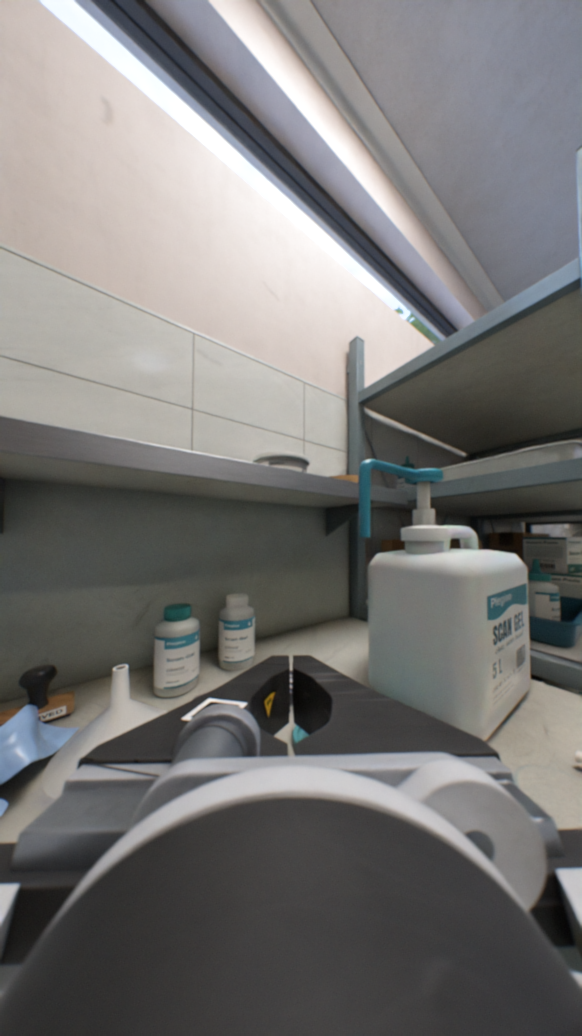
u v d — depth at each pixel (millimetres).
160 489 372
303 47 609
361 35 608
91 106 379
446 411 723
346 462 674
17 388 326
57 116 357
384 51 628
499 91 684
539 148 783
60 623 330
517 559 320
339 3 571
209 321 473
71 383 357
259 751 51
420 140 768
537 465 365
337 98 677
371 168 771
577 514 834
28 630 313
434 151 790
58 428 214
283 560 530
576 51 627
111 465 235
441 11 580
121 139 400
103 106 388
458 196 894
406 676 278
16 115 333
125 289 398
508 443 967
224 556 458
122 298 394
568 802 189
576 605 533
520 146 779
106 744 55
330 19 589
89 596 348
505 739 248
